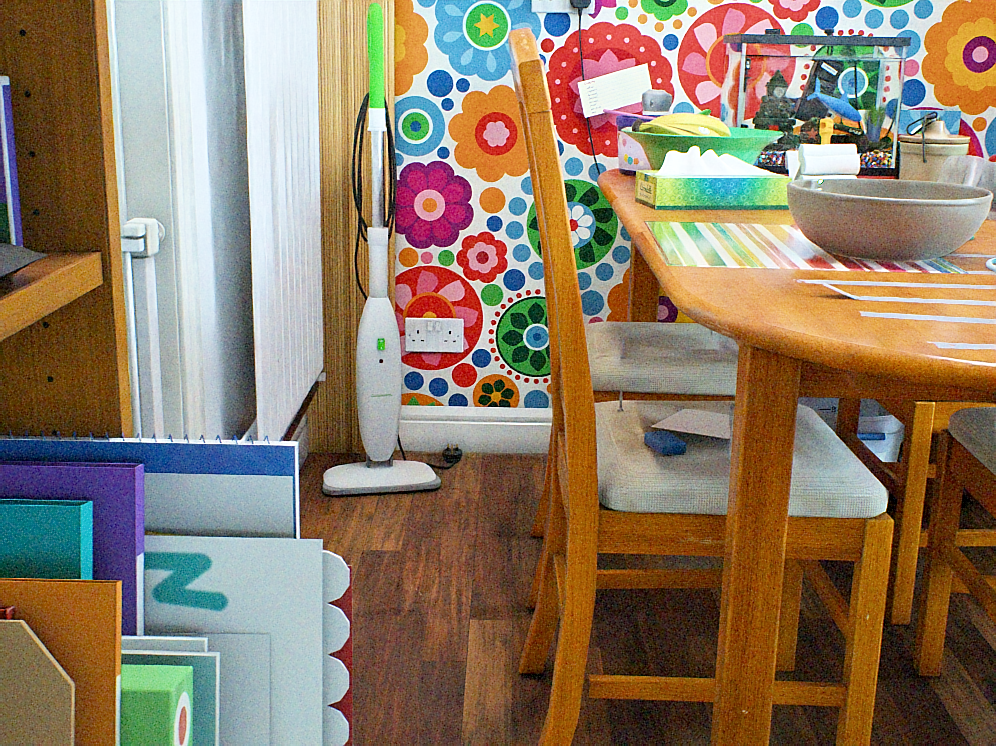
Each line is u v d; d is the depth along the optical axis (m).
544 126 1.418
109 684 0.590
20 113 0.658
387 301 2.715
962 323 1.153
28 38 0.648
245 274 2.358
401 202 2.940
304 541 0.687
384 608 2.212
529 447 3.081
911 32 2.823
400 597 2.257
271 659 0.697
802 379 1.319
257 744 0.699
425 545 2.496
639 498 1.537
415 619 2.171
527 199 2.935
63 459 0.700
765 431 1.318
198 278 1.927
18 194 0.656
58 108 0.658
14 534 0.638
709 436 1.697
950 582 1.954
